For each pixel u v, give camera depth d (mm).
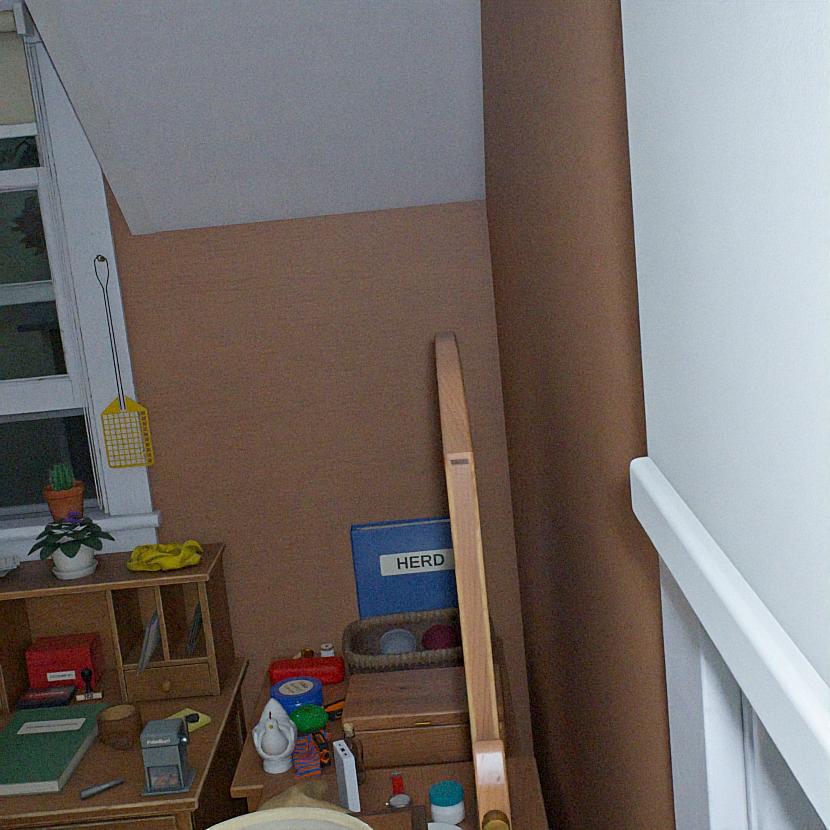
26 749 2285
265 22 2051
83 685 2602
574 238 1020
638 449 781
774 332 299
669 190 411
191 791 2111
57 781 2158
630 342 771
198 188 2416
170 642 2501
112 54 2091
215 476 2635
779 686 294
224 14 2030
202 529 2660
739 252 325
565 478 1311
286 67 2145
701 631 542
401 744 2123
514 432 2255
